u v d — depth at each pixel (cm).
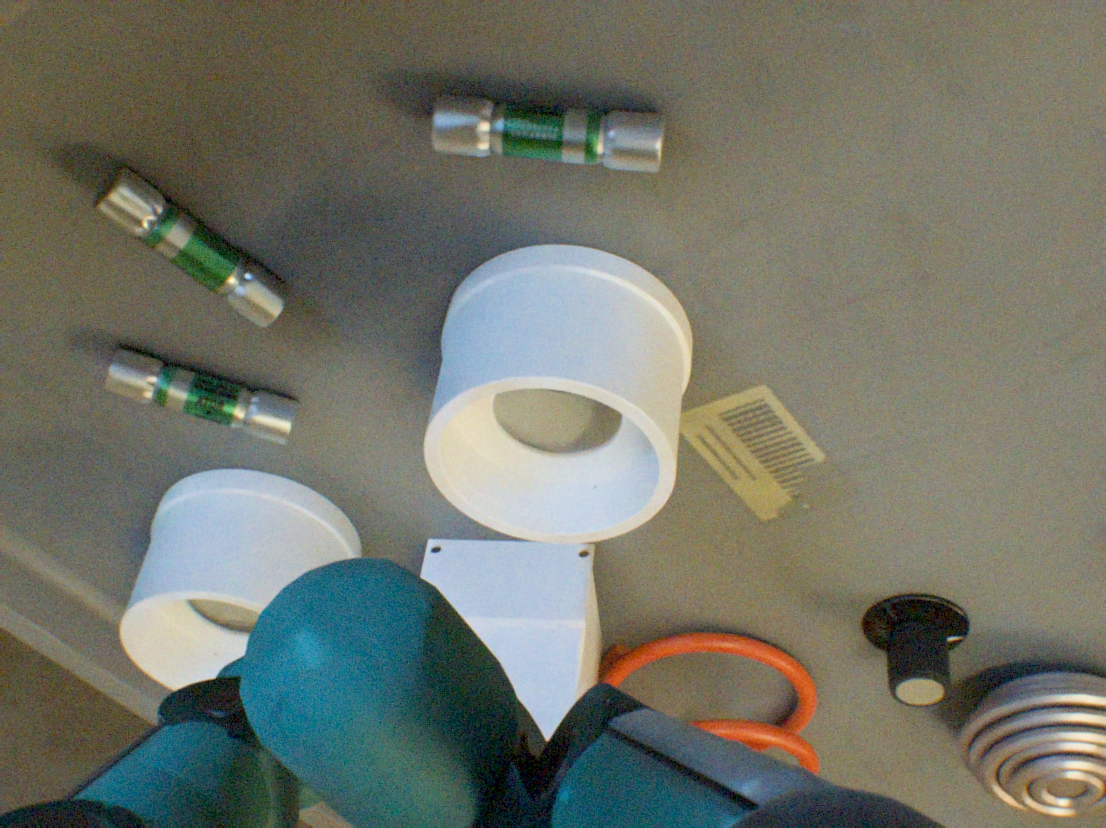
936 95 33.1
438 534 46.9
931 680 45.3
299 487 45.7
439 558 46.5
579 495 39.6
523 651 44.3
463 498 38.2
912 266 36.7
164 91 35.4
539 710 42.8
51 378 43.5
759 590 47.1
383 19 33.3
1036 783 47.3
